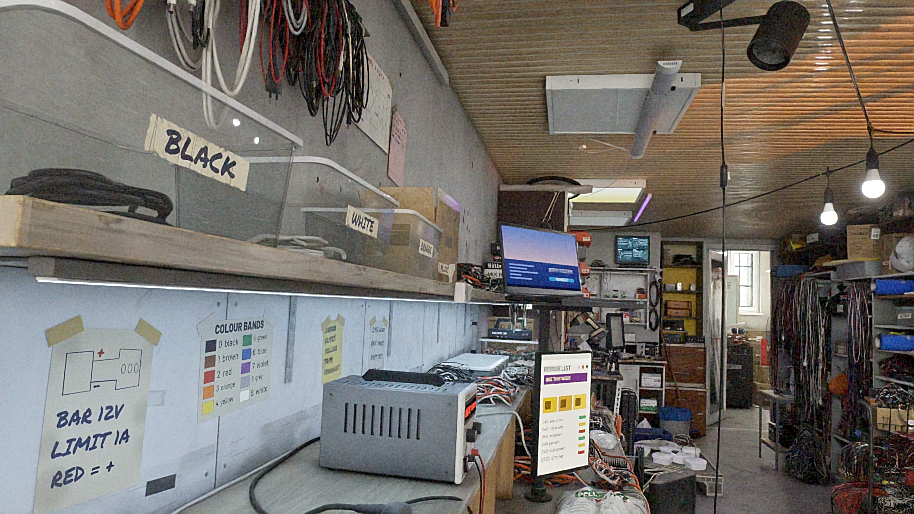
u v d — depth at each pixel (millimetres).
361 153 1403
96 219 262
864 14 1649
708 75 2172
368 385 969
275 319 993
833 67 2029
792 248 5732
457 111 2541
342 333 1293
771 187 4015
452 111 2437
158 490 707
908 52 1864
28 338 526
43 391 543
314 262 495
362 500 819
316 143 1155
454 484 914
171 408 731
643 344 6231
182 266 331
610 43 1952
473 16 1809
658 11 1721
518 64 2163
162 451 715
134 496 666
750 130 2787
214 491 806
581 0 1682
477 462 1048
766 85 2231
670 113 2458
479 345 3343
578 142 3167
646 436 5140
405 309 1789
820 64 2011
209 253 349
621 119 2571
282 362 1023
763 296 9386
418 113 1907
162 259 307
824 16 1689
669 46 1950
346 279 567
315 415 1163
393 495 848
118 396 640
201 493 794
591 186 3878
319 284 583
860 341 4040
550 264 1831
